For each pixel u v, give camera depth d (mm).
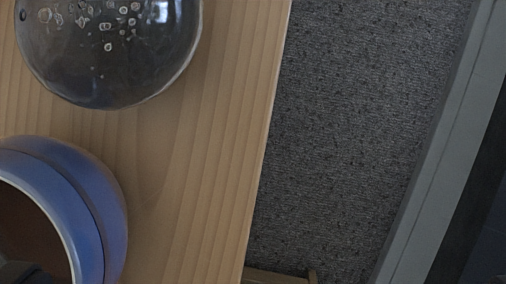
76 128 276
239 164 276
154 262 285
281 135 919
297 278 904
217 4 265
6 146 213
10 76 273
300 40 896
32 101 275
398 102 905
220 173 277
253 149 275
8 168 193
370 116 910
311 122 915
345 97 907
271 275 888
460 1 877
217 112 273
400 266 718
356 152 919
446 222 708
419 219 708
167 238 283
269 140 921
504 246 607
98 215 217
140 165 278
